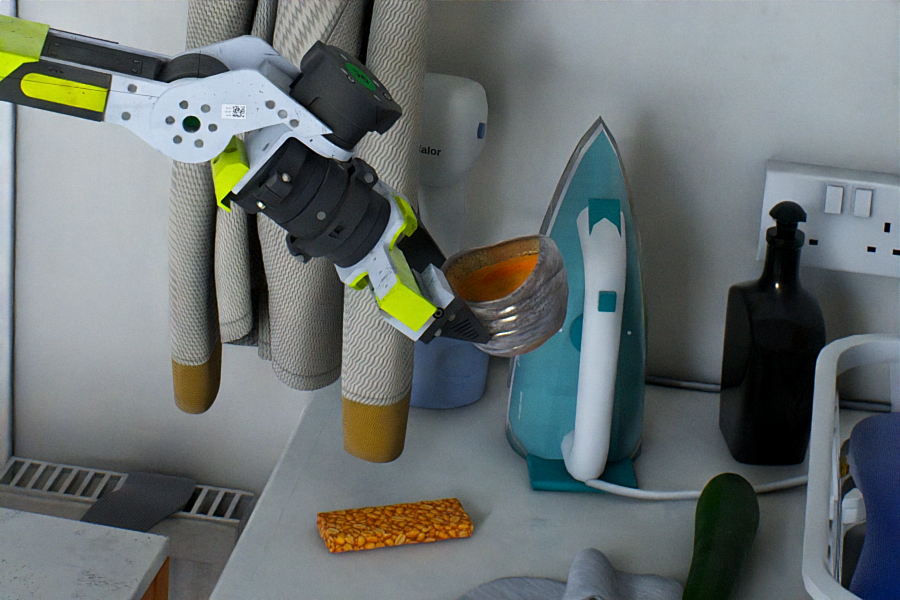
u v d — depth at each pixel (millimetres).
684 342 2253
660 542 1975
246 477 2371
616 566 1935
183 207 1984
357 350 1972
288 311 1994
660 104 2191
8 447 2392
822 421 1759
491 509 2009
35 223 2331
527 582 1889
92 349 2359
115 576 1825
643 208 2222
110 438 2384
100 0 2254
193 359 2047
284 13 1954
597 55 2188
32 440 2400
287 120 1598
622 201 2045
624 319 2048
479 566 1921
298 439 2102
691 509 2030
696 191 2209
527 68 2203
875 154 2171
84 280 2339
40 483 2412
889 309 2210
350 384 1981
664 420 2181
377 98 1618
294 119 1598
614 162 2049
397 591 1878
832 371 1838
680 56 2175
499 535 1969
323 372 2055
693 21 2164
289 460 2066
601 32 2181
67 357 2366
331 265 1993
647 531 1990
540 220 2242
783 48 2157
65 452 2397
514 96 2212
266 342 2076
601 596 1838
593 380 1985
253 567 1897
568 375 2056
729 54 2167
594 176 2033
